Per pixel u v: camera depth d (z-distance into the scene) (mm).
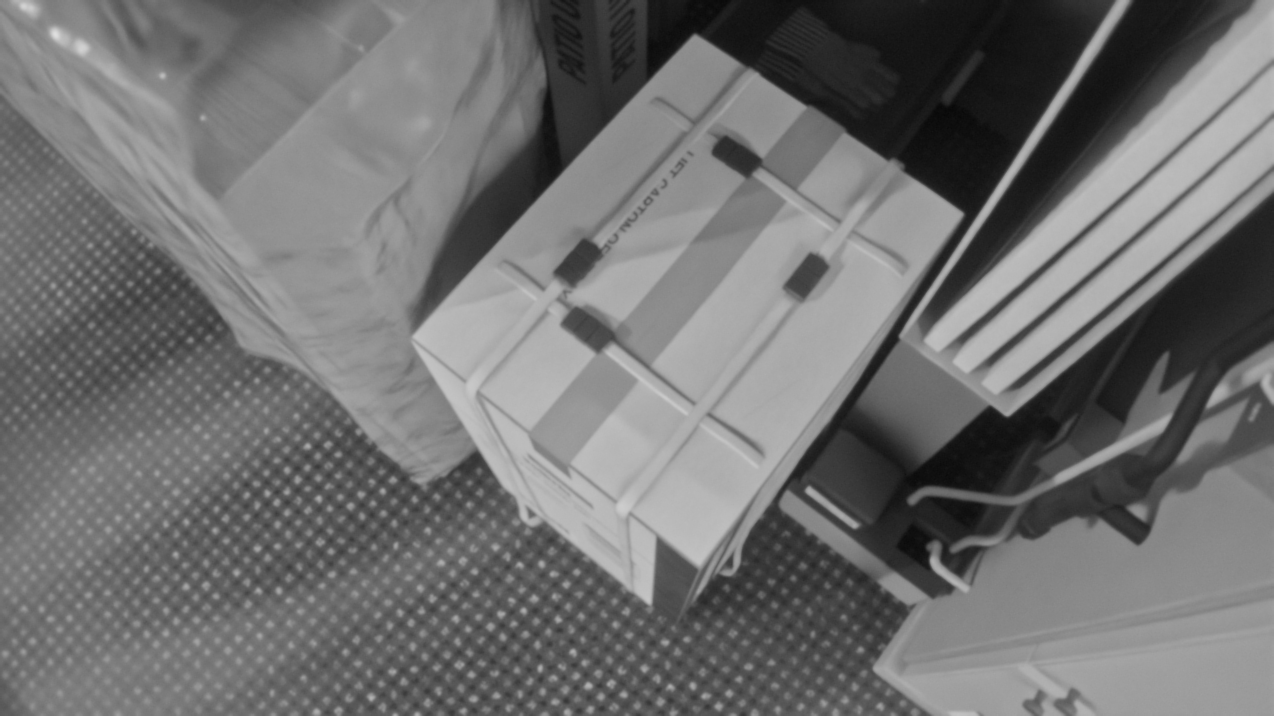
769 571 1541
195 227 1009
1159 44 848
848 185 997
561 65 1387
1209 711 708
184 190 774
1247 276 1030
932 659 1311
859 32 1863
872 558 1445
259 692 1466
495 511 1565
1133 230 646
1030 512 957
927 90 1787
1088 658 803
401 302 1072
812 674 1491
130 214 1725
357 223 896
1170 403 1013
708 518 887
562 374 928
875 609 1523
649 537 923
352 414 1612
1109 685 820
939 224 985
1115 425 1135
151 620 1496
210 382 1625
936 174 1772
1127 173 608
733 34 1782
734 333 944
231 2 1102
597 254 958
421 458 1576
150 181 954
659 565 1044
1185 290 1284
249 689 1467
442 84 869
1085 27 1896
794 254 971
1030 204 954
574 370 930
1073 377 1583
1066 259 723
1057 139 1062
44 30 846
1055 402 1581
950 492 1308
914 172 1772
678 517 887
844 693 1482
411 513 1561
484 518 1561
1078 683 875
